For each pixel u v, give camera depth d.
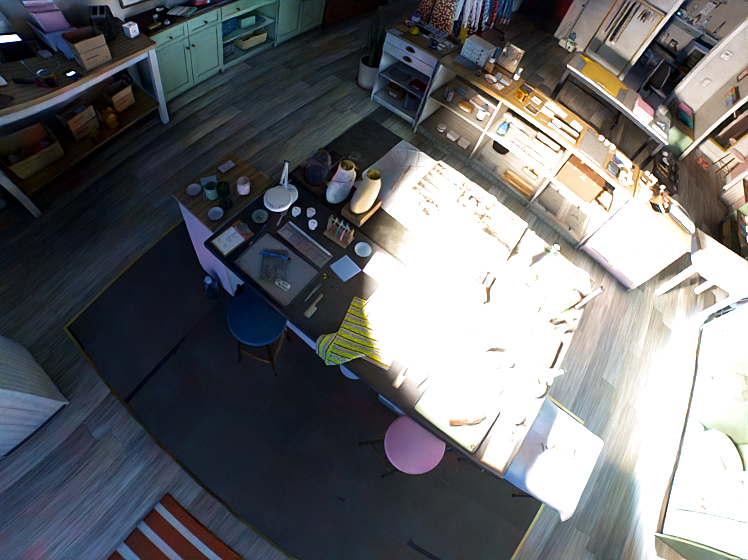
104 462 1.909
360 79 3.974
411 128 3.890
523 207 3.720
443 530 2.213
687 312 3.673
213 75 3.699
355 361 1.735
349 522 2.131
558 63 5.683
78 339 2.210
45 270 2.347
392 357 1.777
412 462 1.803
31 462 1.800
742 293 3.142
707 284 3.684
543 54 5.700
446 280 2.033
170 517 1.868
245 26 3.628
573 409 2.823
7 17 2.136
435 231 2.158
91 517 1.753
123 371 2.214
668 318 3.545
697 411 2.951
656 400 3.032
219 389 2.344
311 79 3.954
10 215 2.461
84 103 2.561
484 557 2.157
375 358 1.757
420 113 3.648
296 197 2.053
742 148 5.390
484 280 2.098
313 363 2.577
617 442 2.756
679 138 5.102
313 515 2.107
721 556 2.016
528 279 2.170
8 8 2.120
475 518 2.288
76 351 2.168
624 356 3.176
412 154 2.427
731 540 1.995
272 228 1.955
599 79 3.876
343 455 2.334
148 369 2.272
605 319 3.318
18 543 1.648
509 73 3.188
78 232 2.558
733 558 1.952
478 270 2.119
